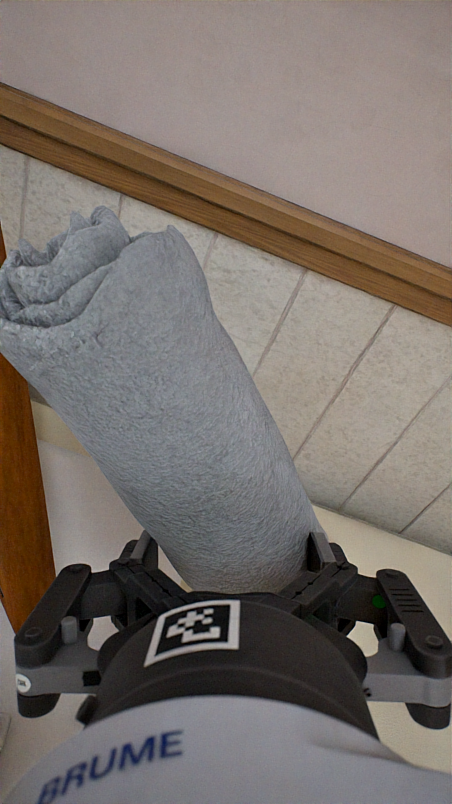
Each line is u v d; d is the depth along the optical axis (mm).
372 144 438
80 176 491
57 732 397
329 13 388
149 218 512
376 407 609
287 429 657
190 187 466
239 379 213
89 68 441
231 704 87
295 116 436
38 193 517
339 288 522
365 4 381
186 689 106
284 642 125
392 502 706
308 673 117
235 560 237
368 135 435
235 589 251
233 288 544
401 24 384
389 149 438
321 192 471
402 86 409
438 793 76
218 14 401
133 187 485
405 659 169
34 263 171
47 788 81
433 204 460
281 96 428
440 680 159
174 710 87
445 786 78
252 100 434
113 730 86
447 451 631
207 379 195
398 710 493
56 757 88
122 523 534
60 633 176
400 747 471
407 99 413
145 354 176
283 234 487
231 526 224
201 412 195
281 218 469
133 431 190
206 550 230
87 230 167
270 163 463
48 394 188
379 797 73
